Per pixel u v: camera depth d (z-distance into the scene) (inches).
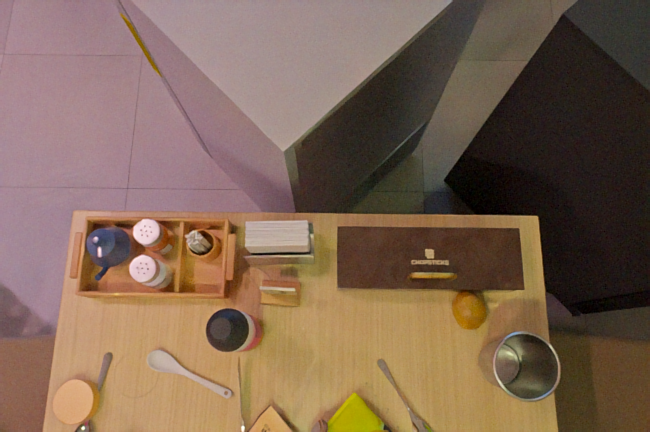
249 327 25.37
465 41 41.55
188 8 31.16
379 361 31.18
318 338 31.61
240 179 55.83
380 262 30.35
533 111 40.07
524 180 47.91
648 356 42.05
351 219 33.45
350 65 30.24
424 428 30.20
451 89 66.89
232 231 33.12
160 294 30.67
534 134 41.94
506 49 68.35
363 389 30.89
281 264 32.52
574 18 31.31
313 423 30.41
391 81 34.43
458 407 30.65
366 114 35.89
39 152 64.59
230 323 23.69
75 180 63.70
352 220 33.44
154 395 30.77
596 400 41.20
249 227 28.35
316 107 29.58
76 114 65.87
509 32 68.98
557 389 41.40
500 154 48.24
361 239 30.69
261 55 30.39
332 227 33.32
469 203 61.30
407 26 30.89
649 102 30.64
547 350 27.69
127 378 31.00
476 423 30.44
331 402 30.70
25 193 63.27
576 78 34.14
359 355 31.37
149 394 30.78
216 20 30.96
